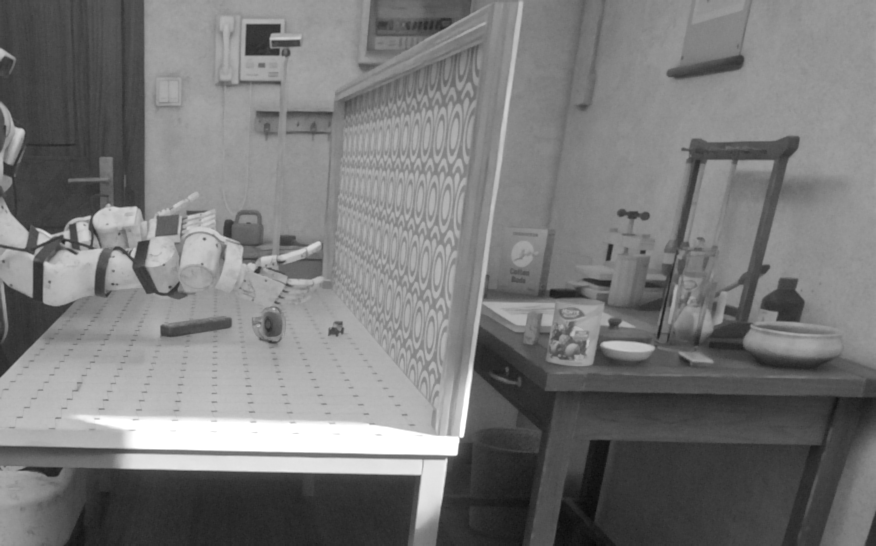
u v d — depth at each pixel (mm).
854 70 1637
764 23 1926
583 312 1526
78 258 1862
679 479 2219
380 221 2047
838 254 1665
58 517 2138
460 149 1390
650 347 1580
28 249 1836
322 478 3325
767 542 1852
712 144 1929
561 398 1562
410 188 1740
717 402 1558
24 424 1401
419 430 1386
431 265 1554
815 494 1598
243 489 3256
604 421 1583
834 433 1555
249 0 3009
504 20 1152
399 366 1795
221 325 2172
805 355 1518
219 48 3055
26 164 3247
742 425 1570
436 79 1557
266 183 3219
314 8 3005
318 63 3065
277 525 2940
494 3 1140
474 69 1326
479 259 1257
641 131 2498
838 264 1664
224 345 1999
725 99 2072
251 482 3326
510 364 1834
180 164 3213
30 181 3268
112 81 3127
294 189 3220
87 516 3000
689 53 2240
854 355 1613
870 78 1595
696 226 2182
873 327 1568
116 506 3088
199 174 3222
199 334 2120
